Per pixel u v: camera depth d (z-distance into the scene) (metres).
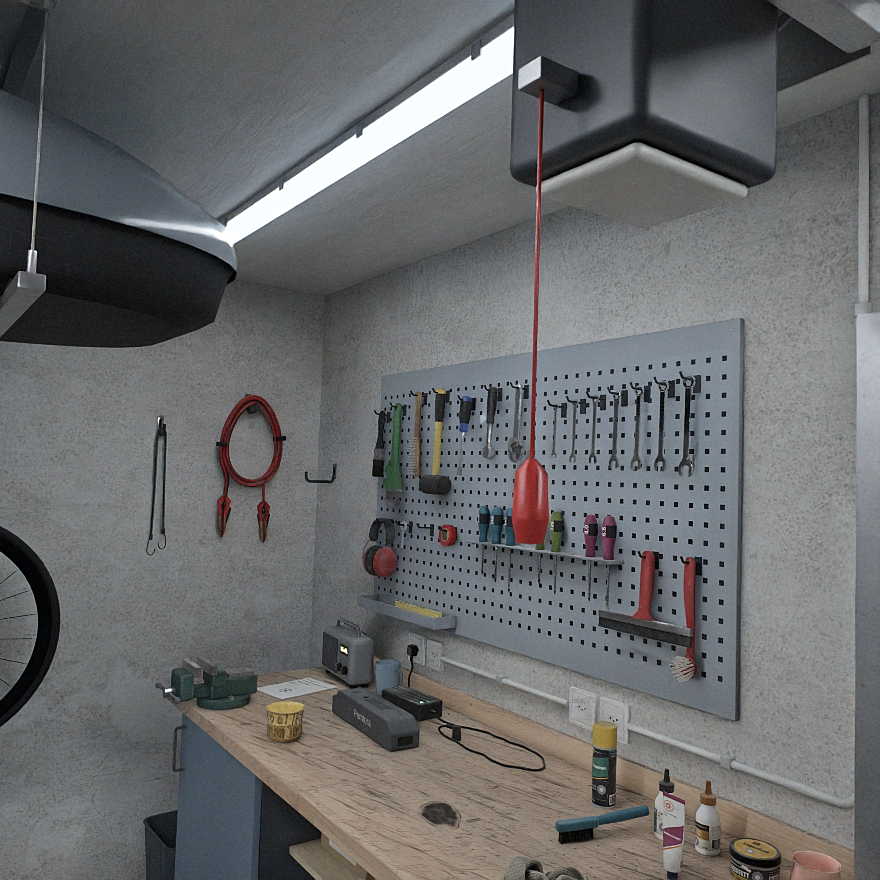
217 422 2.885
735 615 1.546
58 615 2.311
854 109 1.428
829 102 1.436
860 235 1.387
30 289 1.106
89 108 1.558
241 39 1.289
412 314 2.608
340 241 2.403
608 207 0.778
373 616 2.702
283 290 3.050
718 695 1.567
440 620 2.252
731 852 1.357
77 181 1.225
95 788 2.615
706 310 1.664
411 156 1.742
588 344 1.915
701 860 1.421
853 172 1.423
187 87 1.459
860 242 1.386
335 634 2.584
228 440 2.842
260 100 1.501
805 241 1.490
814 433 1.454
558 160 0.709
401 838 1.469
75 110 1.569
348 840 1.479
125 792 2.669
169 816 2.722
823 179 1.468
